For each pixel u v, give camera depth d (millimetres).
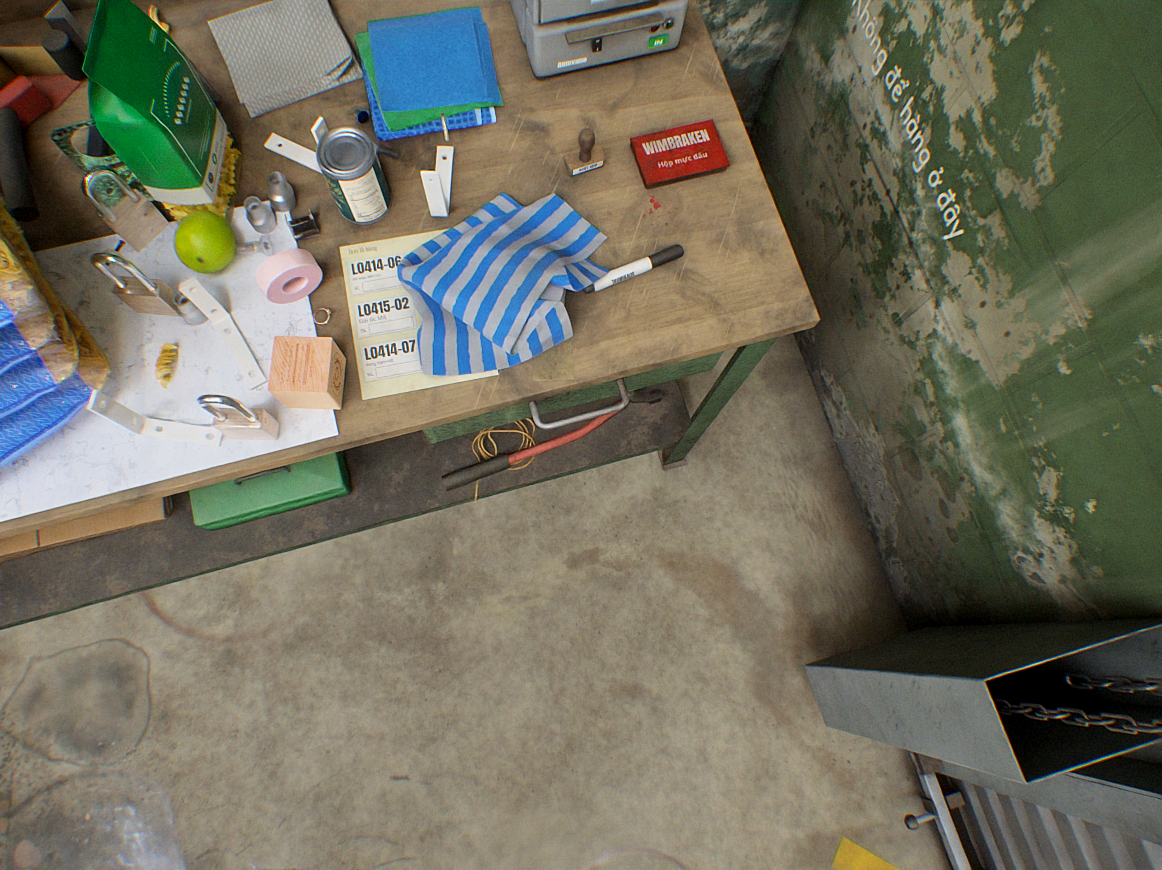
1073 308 991
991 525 1276
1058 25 906
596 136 1006
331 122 998
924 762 1476
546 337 906
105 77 729
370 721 1576
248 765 1547
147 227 923
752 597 1667
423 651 1615
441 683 1599
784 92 1573
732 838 1542
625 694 1606
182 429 876
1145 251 871
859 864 1537
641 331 936
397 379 909
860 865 1537
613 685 1610
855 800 1568
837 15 1327
